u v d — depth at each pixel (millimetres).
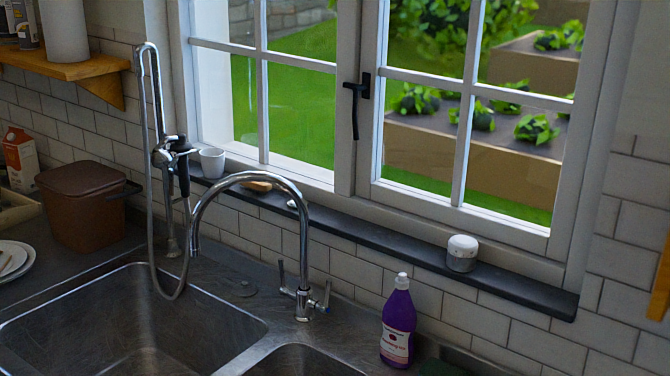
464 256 1307
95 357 1770
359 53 1420
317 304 1526
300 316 1557
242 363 1416
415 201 1450
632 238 1091
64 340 1677
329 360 1455
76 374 1732
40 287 1673
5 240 1830
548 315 1237
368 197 1530
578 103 1160
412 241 1442
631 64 1006
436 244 1432
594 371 1215
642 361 1150
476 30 1244
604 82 1106
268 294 1666
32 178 2195
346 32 1399
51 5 1671
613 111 1112
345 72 1434
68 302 1661
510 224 1331
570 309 1212
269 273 1683
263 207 1621
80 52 1745
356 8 1367
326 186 1607
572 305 1224
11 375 1363
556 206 1248
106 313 1767
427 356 1438
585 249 1223
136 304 1837
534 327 1264
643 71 998
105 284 1742
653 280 1092
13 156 2139
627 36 1061
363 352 1460
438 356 1419
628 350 1160
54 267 1764
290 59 1555
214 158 1703
